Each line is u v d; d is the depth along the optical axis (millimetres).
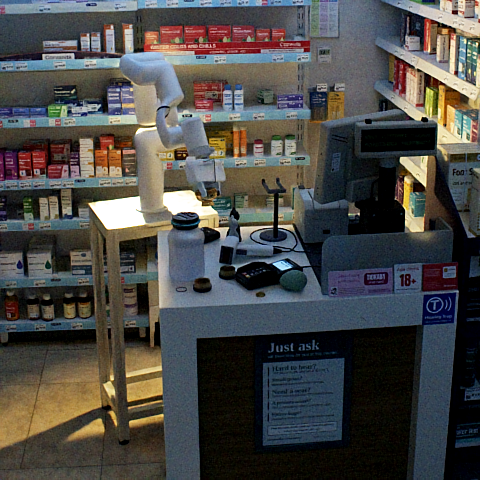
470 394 2488
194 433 2389
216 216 3169
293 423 2476
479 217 2374
